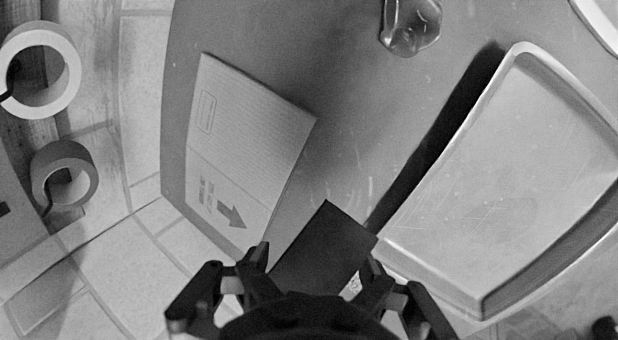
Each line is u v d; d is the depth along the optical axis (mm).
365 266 170
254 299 122
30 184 242
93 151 357
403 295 134
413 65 228
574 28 130
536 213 222
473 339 699
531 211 225
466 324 346
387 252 329
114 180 444
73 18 197
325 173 341
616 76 122
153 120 458
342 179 333
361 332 95
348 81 268
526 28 157
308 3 243
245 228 463
